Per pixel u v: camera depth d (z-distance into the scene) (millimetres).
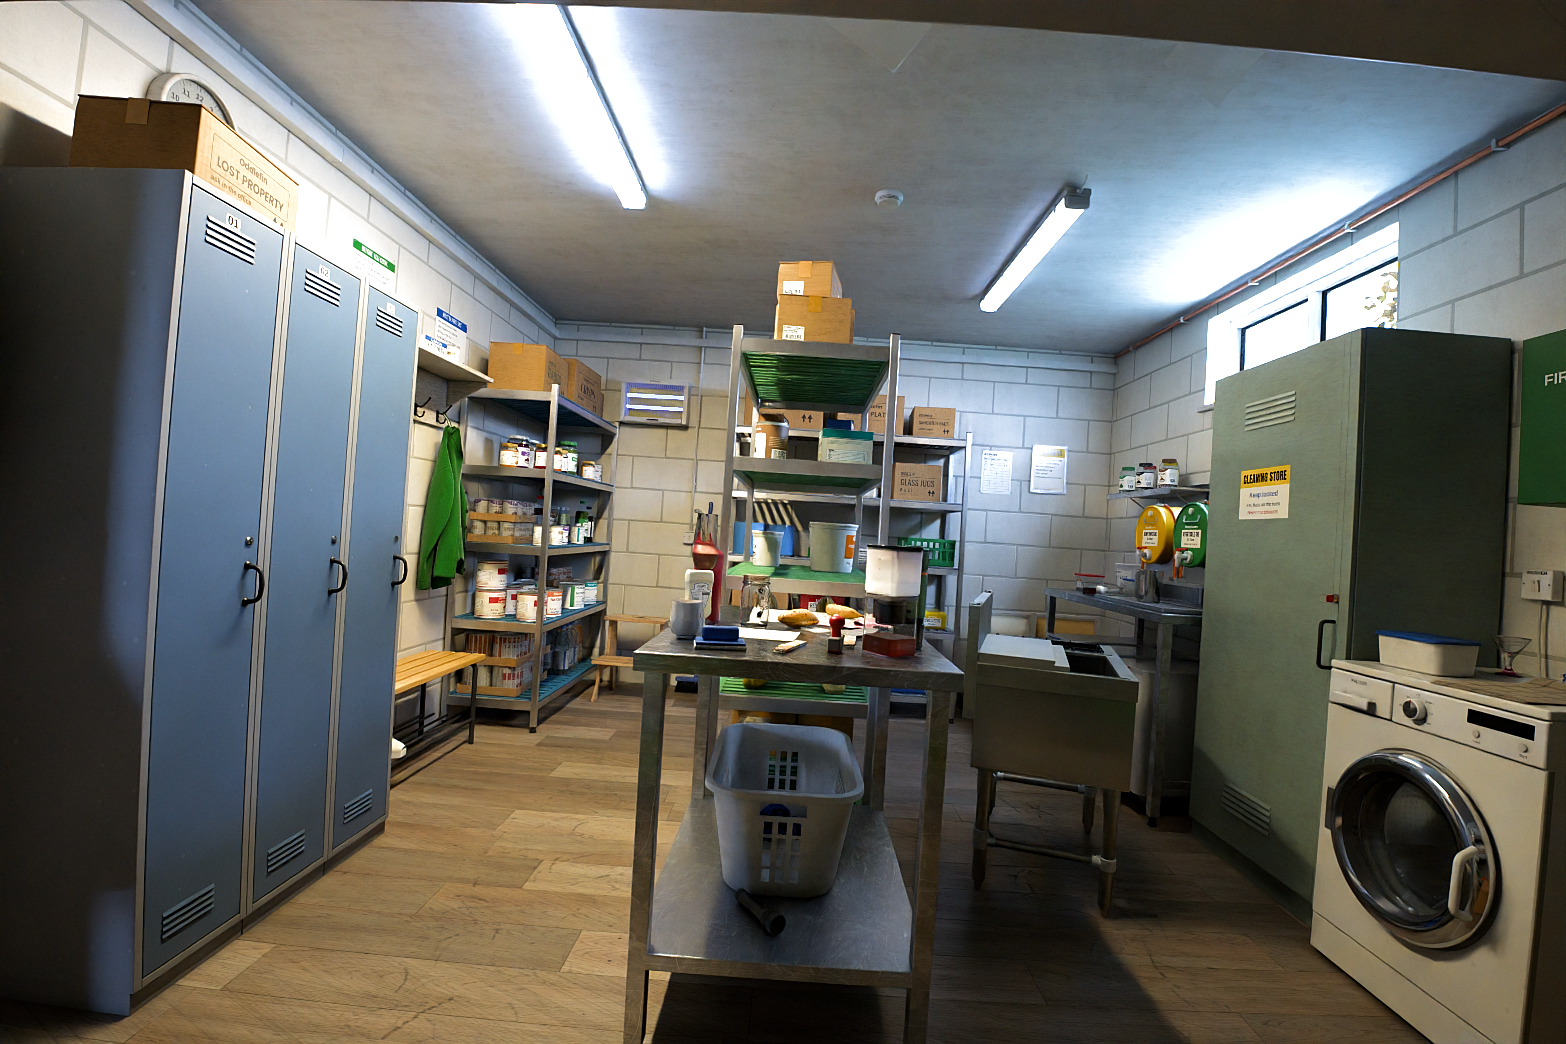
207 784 1539
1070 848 2518
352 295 1946
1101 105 2071
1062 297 3717
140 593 1371
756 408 3311
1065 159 2383
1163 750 2756
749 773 2097
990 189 2629
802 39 1880
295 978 1534
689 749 3392
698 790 2186
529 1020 1471
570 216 3101
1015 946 1871
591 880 2084
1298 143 2171
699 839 1896
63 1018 1334
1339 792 1796
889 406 2274
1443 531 1962
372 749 2181
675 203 2917
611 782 2891
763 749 2115
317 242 2405
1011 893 2164
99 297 1379
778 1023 1518
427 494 3260
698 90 2136
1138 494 3751
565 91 2049
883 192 2687
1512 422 1965
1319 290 2978
